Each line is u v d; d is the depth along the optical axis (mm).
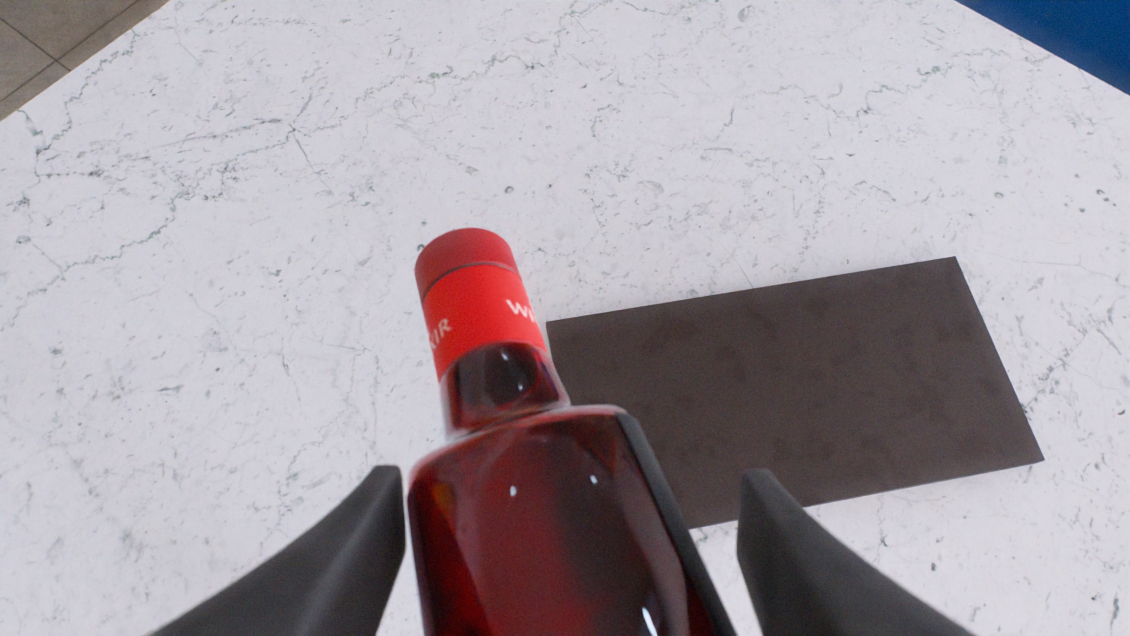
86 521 433
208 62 566
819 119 560
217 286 493
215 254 502
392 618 417
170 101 551
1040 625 424
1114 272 515
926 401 456
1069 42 1082
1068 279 512
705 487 432
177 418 458
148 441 452
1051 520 448
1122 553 441
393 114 552
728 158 544
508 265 140
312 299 491
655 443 441
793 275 508
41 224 508
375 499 86
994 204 535
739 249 515
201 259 501
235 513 437
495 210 522
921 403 455
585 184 532
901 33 596
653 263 509
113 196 518
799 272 509
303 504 440
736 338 469
